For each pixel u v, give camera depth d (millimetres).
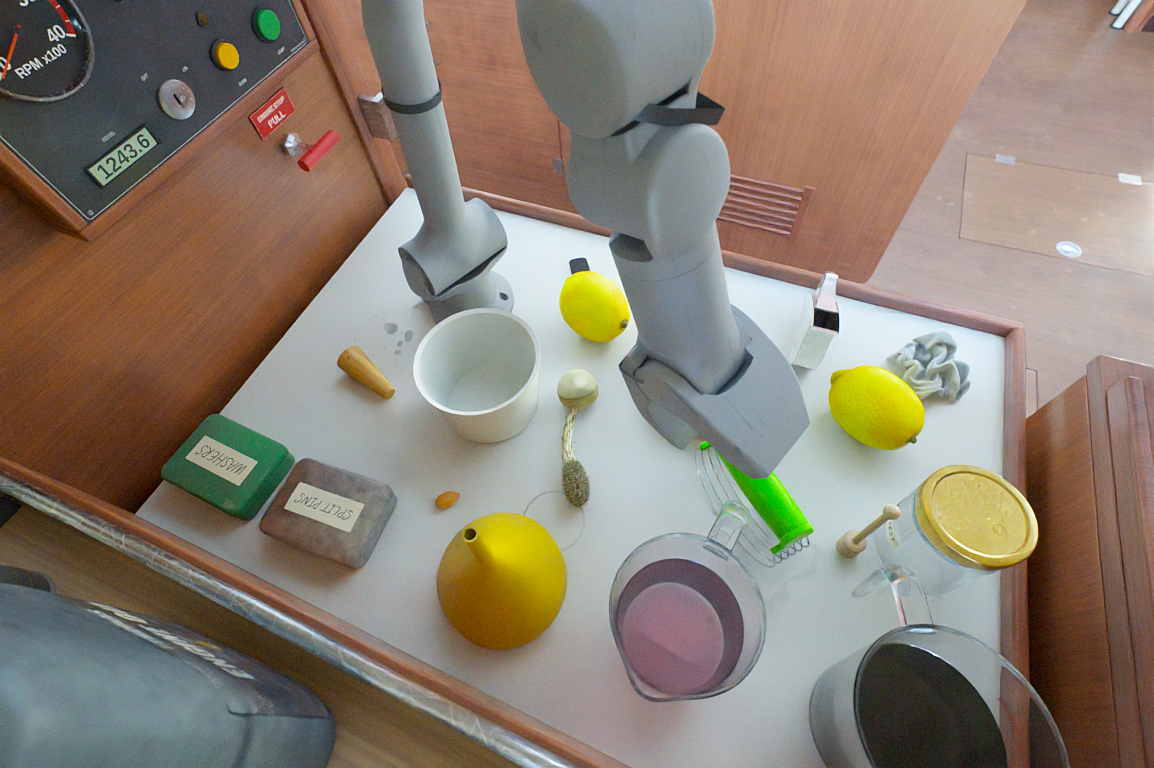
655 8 246
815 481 577
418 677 351
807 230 1626
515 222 814
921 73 1199
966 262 1815
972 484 455
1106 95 2223
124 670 227
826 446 597
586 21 235
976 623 497
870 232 1550
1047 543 522
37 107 428
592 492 586
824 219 1575
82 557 439
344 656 283
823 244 1643
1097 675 423
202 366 665
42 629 227
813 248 1668
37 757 178
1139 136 2082
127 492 625
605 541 558
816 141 1406
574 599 530
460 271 632
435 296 636
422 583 546
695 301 347
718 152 298
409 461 619
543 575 499
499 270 765
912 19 1131
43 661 198
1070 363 1591
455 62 1731
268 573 561
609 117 261
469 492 595
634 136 280
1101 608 438
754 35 1268
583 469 601
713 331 369
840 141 1382
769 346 409
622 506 576
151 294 585
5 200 457
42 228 484
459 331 626
